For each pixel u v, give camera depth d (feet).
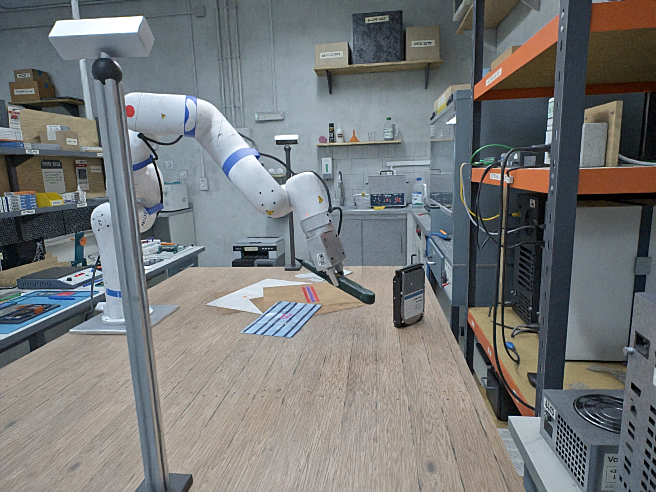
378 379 2.525
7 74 14.155
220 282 4.868
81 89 13.940
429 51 11.676
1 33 13.916
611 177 2.371
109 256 3.438
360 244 11.909
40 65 13.958
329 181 13.476
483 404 2.227
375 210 11.607
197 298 4.278
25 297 5.569
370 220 11.827
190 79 13.443
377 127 13.019
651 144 4.478
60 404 2.368
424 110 12.760
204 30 13.108
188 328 3.460
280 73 13.071
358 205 13.170
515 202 5.122
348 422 2.109
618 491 1.654
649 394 1.442
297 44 12.851
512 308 4.835
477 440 1.939
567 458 2.132
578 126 2.333
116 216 1.422
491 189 5.127
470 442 1.927
